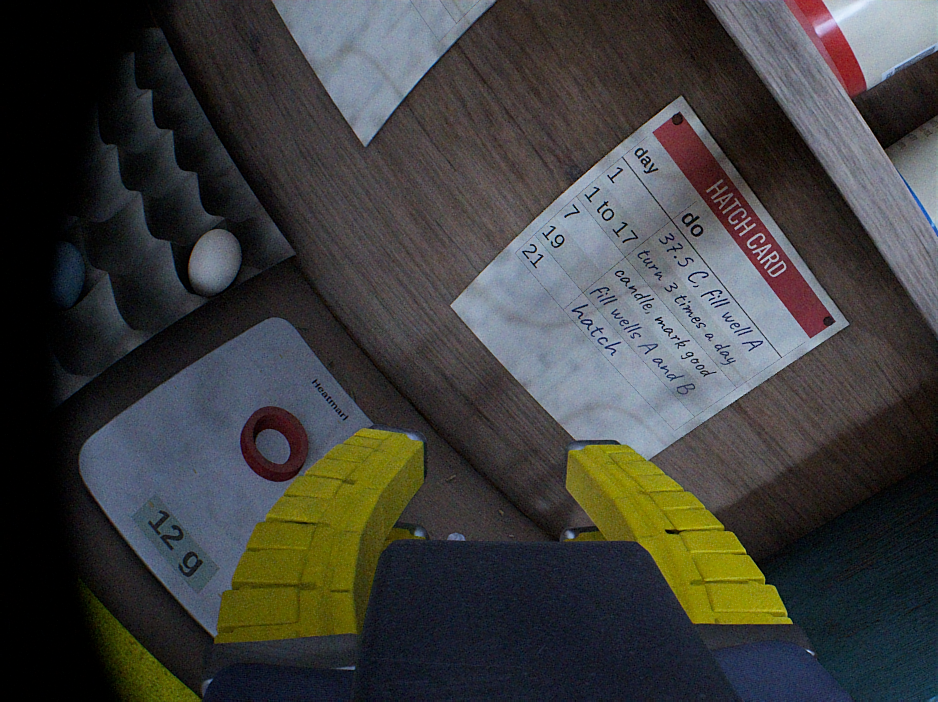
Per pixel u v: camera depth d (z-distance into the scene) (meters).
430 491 0.381
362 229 0.333
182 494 0.165
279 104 0.267
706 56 0.335
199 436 0.190
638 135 0.349
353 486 0.090
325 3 0.244
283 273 0.312
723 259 0.399
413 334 0.380
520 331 0.396
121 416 0.136
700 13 0.320
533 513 0.476
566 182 0.356
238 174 0.261
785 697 0.068
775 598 0.101
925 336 0.454
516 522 0.456
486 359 0.403
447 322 0.382
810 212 0.396
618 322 0.407
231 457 0.209
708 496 0.494
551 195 0.358
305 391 0.287
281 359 0.275
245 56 0.237
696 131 0.355
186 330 0.208
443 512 0.383
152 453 0.152
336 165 0.305
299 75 0.264
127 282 0.152
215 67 0.228
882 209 0.185
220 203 0.252
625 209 0.370
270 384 0.259
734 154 0.369
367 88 0.285
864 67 0.200
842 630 0.412
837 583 0.455
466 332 0.389
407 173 0.325
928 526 0.450
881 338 0.449
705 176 0.370
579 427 0.441
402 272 0.357
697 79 0.341
